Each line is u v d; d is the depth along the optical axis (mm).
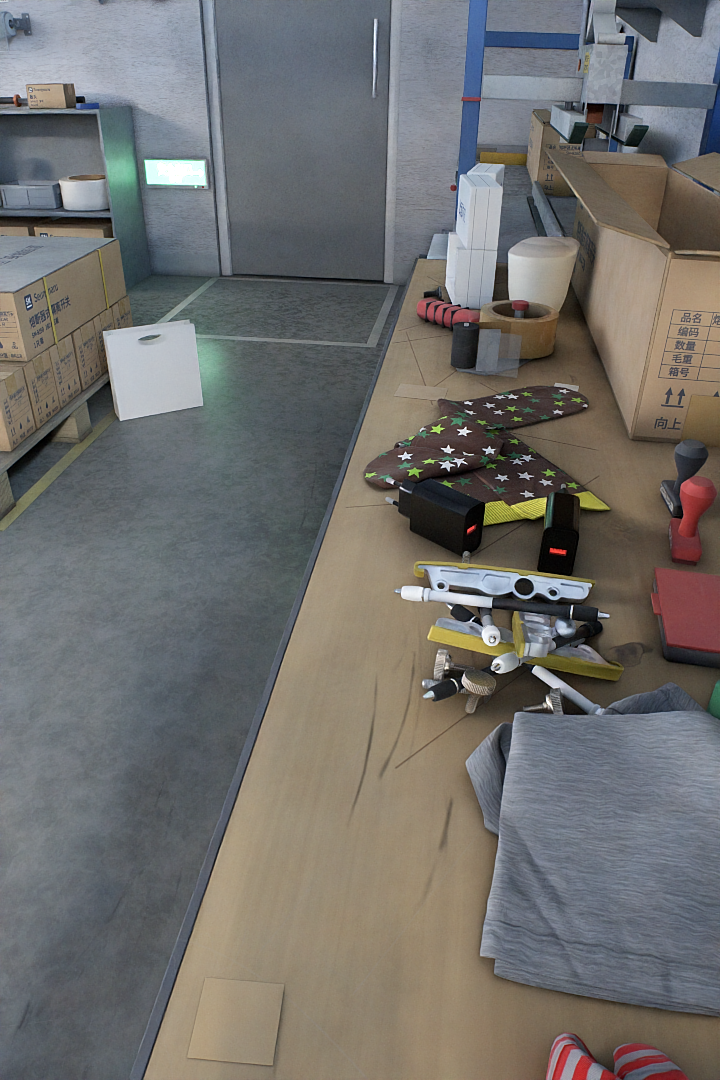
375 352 3257
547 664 468
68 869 1180
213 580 1842
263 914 348
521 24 3482
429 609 544
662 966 324
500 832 378
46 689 1518
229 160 4035
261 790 408
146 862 1195
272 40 3703
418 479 693
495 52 3558
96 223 4041
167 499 2170
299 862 371
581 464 740
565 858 367
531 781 391
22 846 1213
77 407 2433
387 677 484
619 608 548
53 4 3684
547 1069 283
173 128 3932
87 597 1777
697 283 697
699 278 694
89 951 1070
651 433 781
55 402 2335
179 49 3727
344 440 2514
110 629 1680
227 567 1889
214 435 2533
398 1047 300
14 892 1144
